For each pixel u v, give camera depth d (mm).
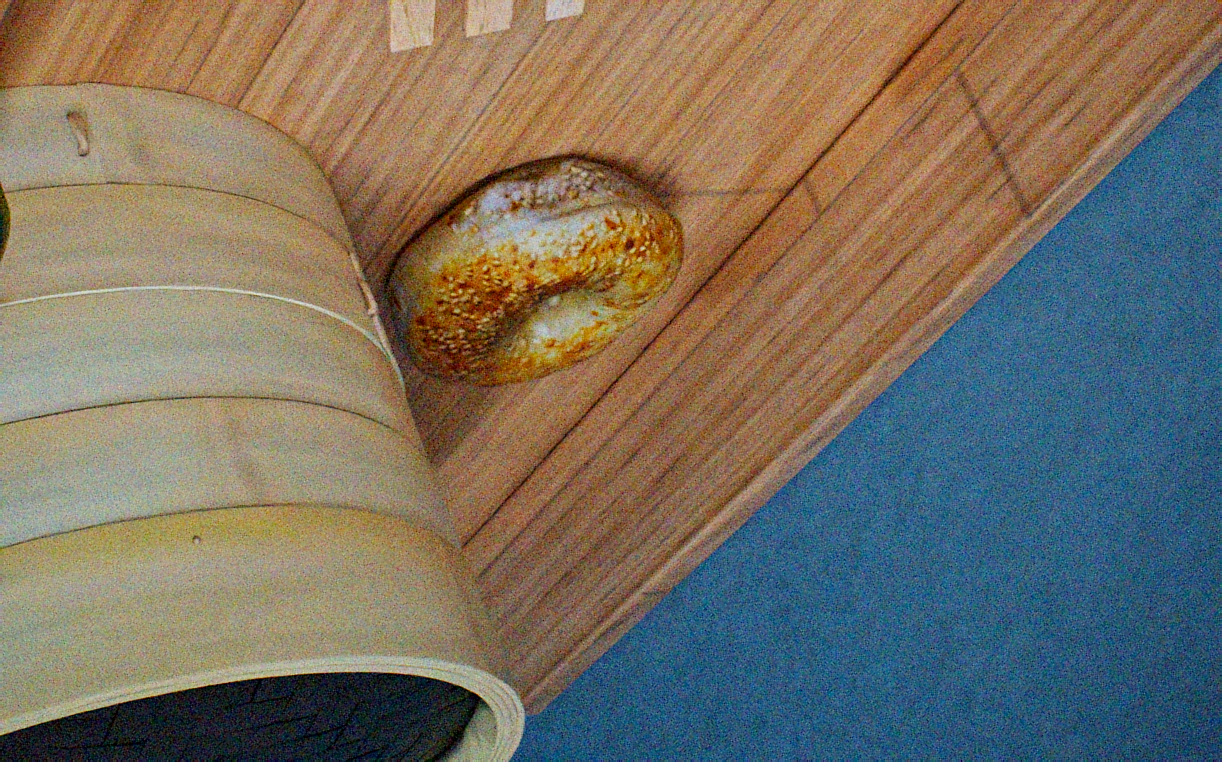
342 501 634
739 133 811
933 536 829
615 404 938
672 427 911
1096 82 741
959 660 820
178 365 625
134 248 638
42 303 619
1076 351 775
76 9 632
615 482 940
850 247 832
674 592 942
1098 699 769
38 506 590
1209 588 732
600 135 780
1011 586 800
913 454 836
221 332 639
